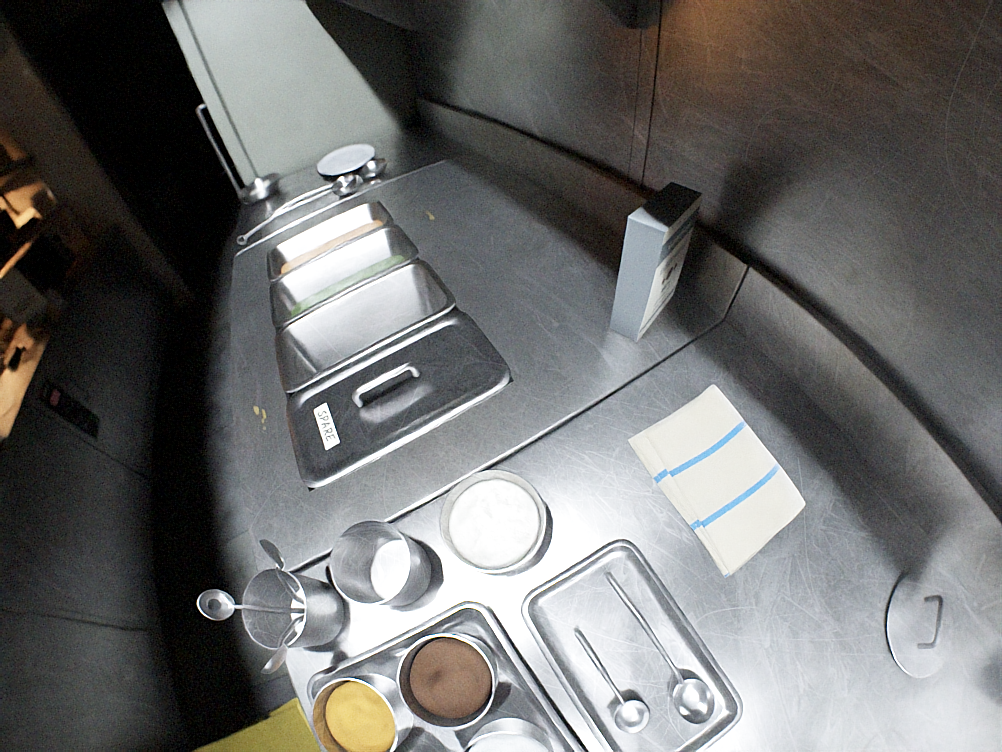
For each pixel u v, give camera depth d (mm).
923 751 144
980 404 208
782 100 286
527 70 636
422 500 412
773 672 255
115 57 2169
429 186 873
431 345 547
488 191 821
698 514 363
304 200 873
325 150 1158
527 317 564
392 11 798
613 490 399
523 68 642
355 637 324
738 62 300
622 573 344
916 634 219
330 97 1022
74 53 1787
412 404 490
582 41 476
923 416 278
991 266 162
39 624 424
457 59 826
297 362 624
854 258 309
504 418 466
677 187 422
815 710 217
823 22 189
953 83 124
